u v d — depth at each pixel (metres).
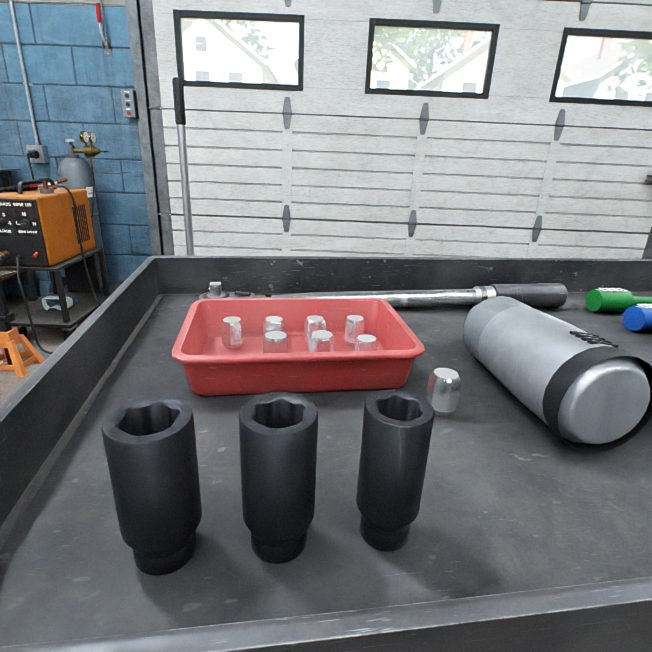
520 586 0.202
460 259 0.618
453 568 0.209
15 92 2.591
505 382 0.345
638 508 0.250
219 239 2.861
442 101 2.550
